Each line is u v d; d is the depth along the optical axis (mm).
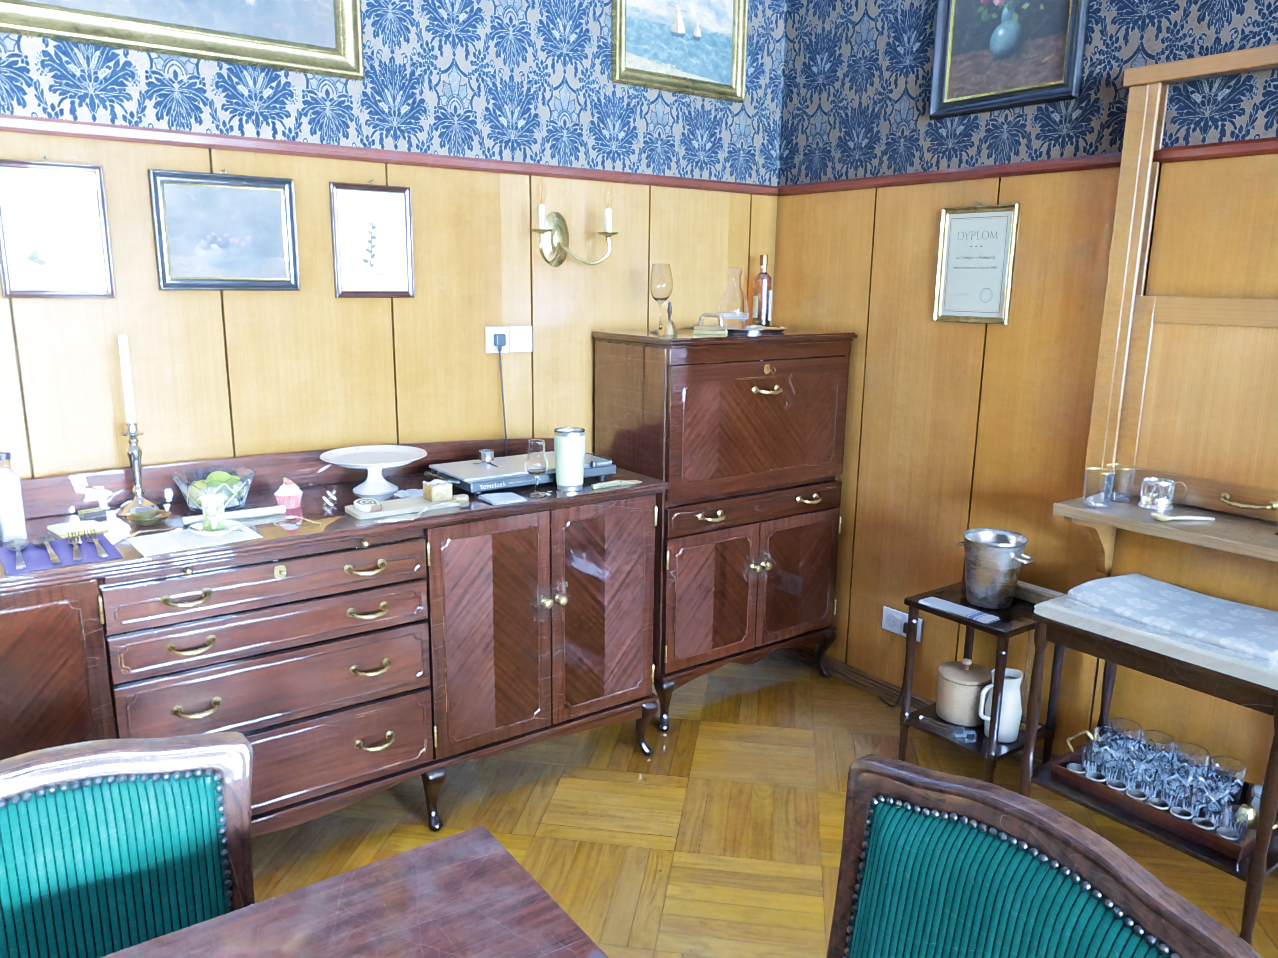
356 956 887
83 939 1054
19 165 2221
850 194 3352
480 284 2974
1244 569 2455
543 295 3113
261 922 932
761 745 3109
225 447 2612
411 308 2855
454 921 937
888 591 3424
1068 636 2390
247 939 908
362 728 2416
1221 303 2393
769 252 3665
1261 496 2371
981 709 2762
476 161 2879
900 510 3337
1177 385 2508
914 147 3136
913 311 3194
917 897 1038
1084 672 2847
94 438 2420
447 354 2951
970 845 1008
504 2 2871
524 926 931
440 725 2551
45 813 1043
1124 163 2530
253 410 2638
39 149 2242
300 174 2598
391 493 2648
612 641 2851
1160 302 2512
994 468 3014
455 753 2595
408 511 2429
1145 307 2545
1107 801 2402
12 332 2277
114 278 2381
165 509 2424
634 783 2865
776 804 2760
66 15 2231
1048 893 935
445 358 2949
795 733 3194
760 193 3574
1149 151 2476
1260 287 2350
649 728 3217
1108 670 2715
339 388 2770
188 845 1113
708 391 3028
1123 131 2589
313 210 2636
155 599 2066
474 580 2531
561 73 3026
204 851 1127
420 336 2888
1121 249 2563
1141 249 2562
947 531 3187
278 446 2696
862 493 3469
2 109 2202
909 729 3233
